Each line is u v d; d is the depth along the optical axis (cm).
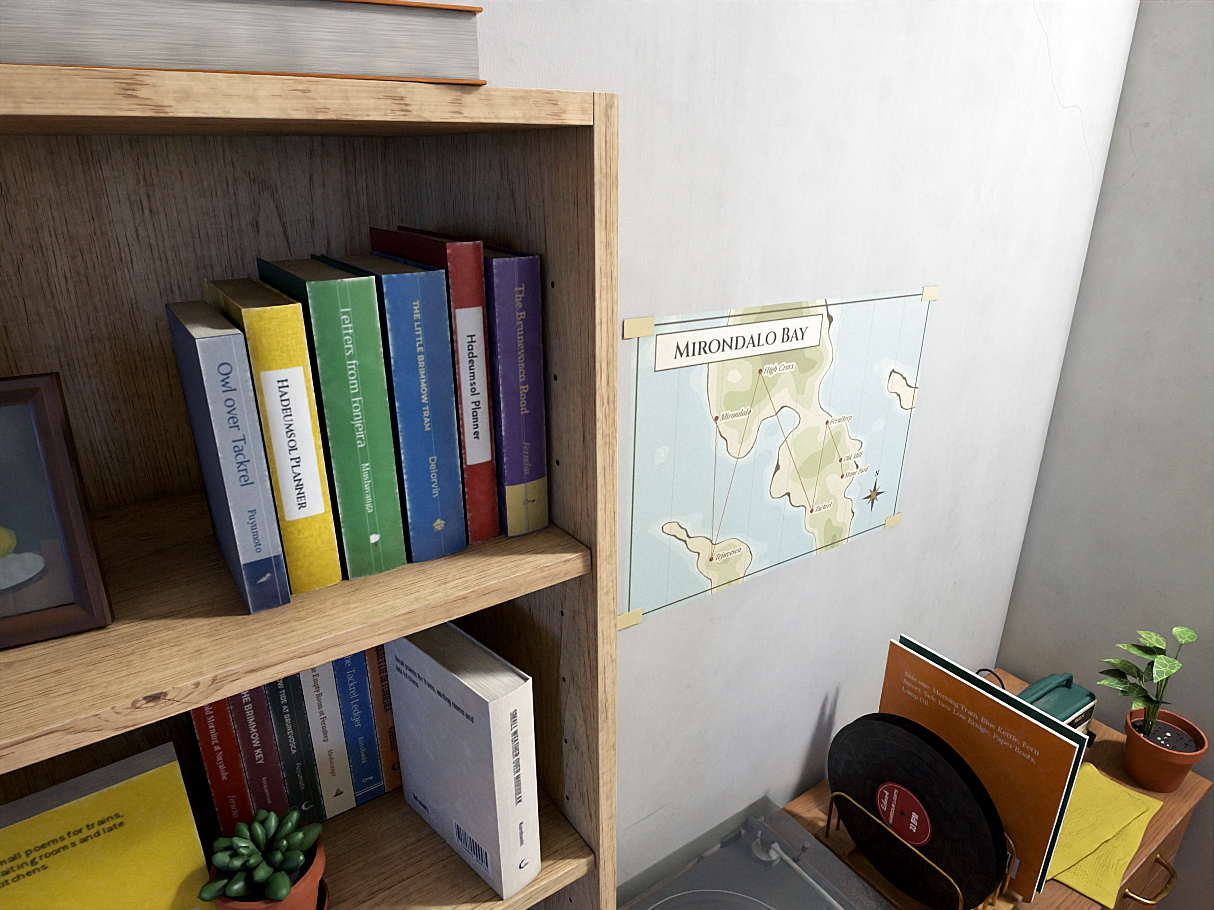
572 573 53.4
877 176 105.5
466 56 38.0
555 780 68.5
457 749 58.9
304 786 65.2
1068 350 152.8
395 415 48.4
